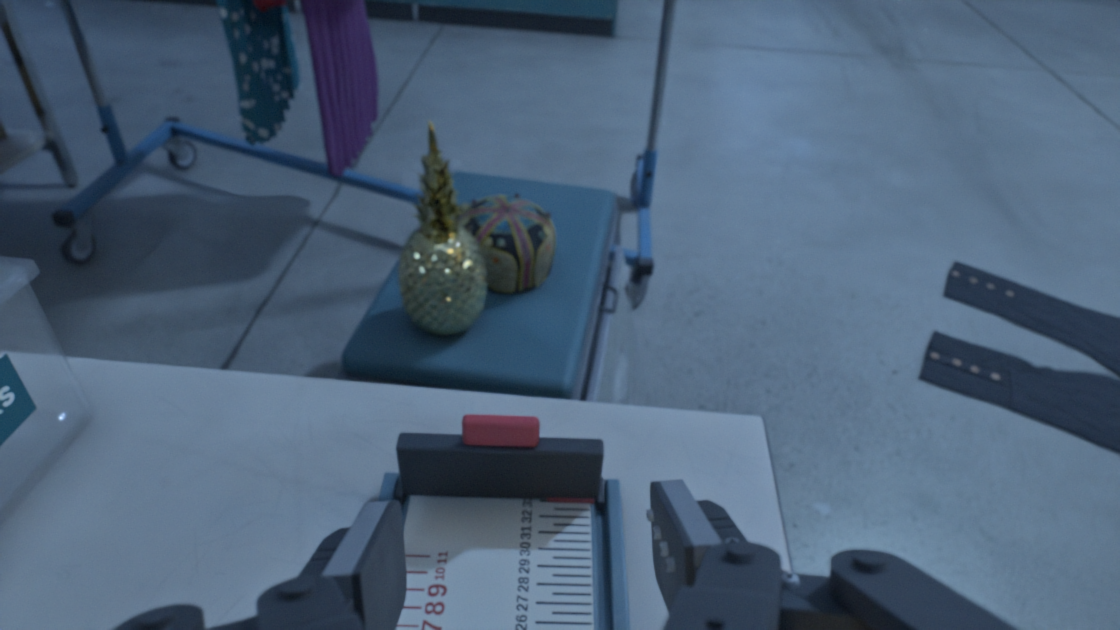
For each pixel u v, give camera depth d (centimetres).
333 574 12.1
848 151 282.4
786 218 240.3
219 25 353.2
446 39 355.5
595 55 349.6
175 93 289.8
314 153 257.3
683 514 13.8
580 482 39.7
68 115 269.6
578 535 39.0
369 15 372.1
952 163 279.2
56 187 230.3
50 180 233.3
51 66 303.7
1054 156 289.0
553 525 39.4
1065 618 133.8
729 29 391.7
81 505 40.5
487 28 371.5
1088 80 359.9
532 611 35.5
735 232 231.8
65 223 190.1
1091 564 143.1
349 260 208.5
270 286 197.2
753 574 11.1
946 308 206.3
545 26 369.9
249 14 179.5
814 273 216.3
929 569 140.2
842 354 188.3
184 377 48.6
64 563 37.8
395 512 15.2
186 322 183.9
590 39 367.0
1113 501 155.6
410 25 368.5
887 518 149.0
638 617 37.2
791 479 155.5
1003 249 232.6
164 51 323.4
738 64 350.7
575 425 47.2
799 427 167.4
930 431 168.7
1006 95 338.0
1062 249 234.5
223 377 48.8
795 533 144.9
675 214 238.4
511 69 329.6
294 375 171.5
